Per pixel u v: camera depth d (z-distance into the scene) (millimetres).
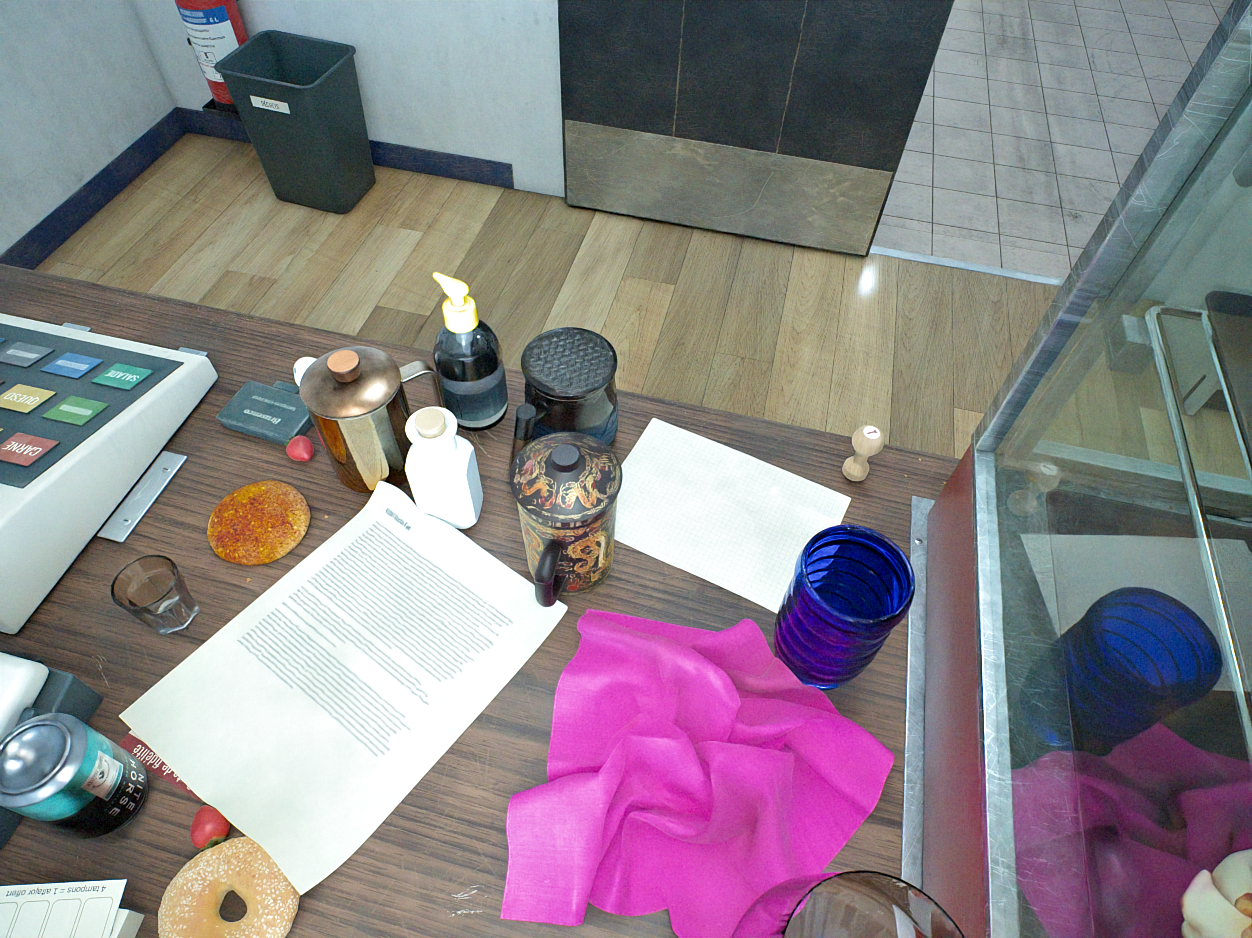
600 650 635
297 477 738
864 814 563
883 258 2414
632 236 2441
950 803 521
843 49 1952
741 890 537
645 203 2433
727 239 2447
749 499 738
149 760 577
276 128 2257
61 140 2260
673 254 2393
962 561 602
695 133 2217
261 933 493
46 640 632
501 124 2405
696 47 2033
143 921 516
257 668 623
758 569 691
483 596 668
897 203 2595
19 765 481
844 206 2279
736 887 538
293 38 2289
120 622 643
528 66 2241
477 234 2422
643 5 1985
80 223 2373
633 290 2285
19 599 624
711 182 2322
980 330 2228
